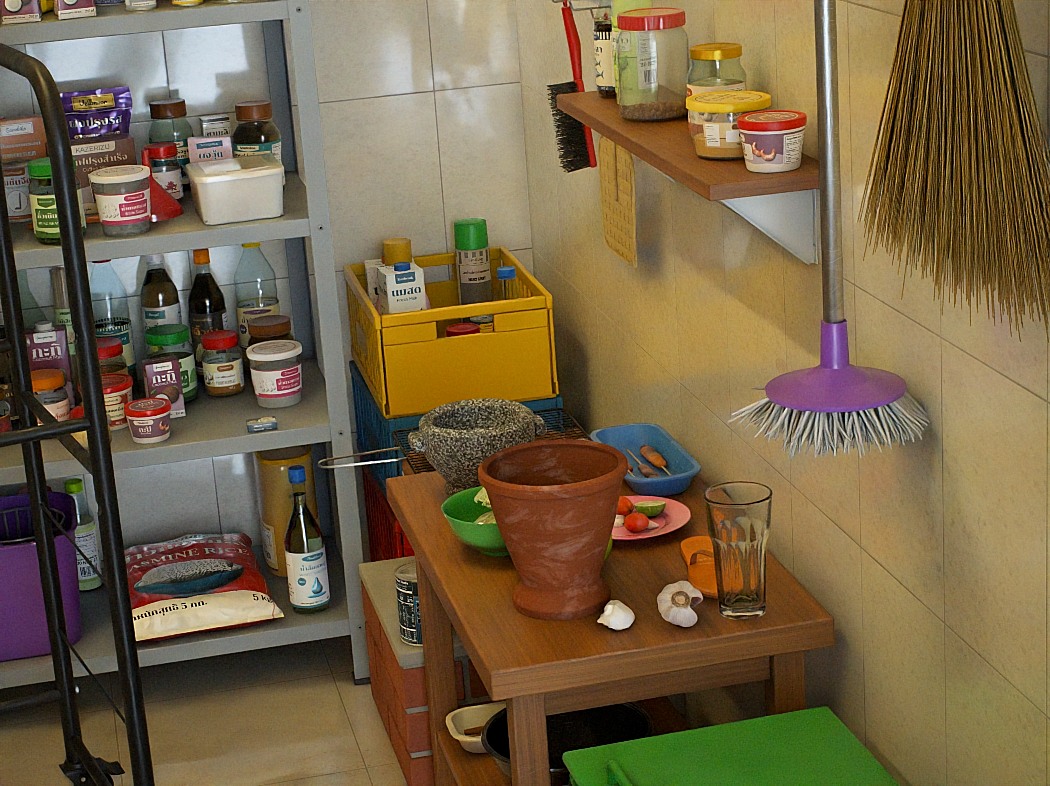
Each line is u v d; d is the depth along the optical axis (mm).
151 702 3912
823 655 2818
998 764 2292
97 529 4216
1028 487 2127
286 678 3972
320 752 3670
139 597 3882
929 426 2358
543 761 2671
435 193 4187
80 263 2815
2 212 3236
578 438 3305
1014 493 2161
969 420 2248
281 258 4153
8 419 3800
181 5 3562
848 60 2451
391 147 4142
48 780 3639
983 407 2208
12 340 3291
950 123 1929
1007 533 2191
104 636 3886
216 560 3993
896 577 2518
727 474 3140
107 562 2936
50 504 3997
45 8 3608
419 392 3811
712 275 3083
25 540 3791
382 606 3592
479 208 4215
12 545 3735
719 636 2647
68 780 3634
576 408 4058
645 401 3548
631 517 2975
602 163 3420
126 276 4094
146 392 3867
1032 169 1806
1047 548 2102
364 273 4152
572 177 3845
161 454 3725
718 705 3353
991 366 2175
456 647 3418
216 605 3847
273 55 4026
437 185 4183
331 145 4115
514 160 4205
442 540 3024
